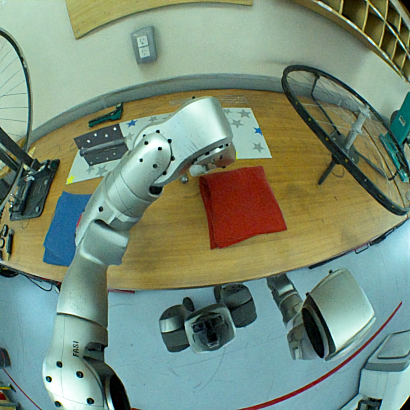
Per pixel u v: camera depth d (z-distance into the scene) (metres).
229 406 0.699
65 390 0.054
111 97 0.572
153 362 0.879
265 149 0.432
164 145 0.143
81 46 0.354
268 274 0.294
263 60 0.502
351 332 0.072
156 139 0.142
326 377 0.667
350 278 0.111
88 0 0.212
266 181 0.367
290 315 0.275
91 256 0.175
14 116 0.418
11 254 0.305
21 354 0.612
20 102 0.386
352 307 0.087
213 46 0.464
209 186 0.349
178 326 0.436
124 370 0.829
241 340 0.942
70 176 0.425
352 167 0.245
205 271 0.304
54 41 0.278
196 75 0.556
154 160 0.145
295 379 0.735
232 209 0.351
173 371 0.852
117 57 0.442
